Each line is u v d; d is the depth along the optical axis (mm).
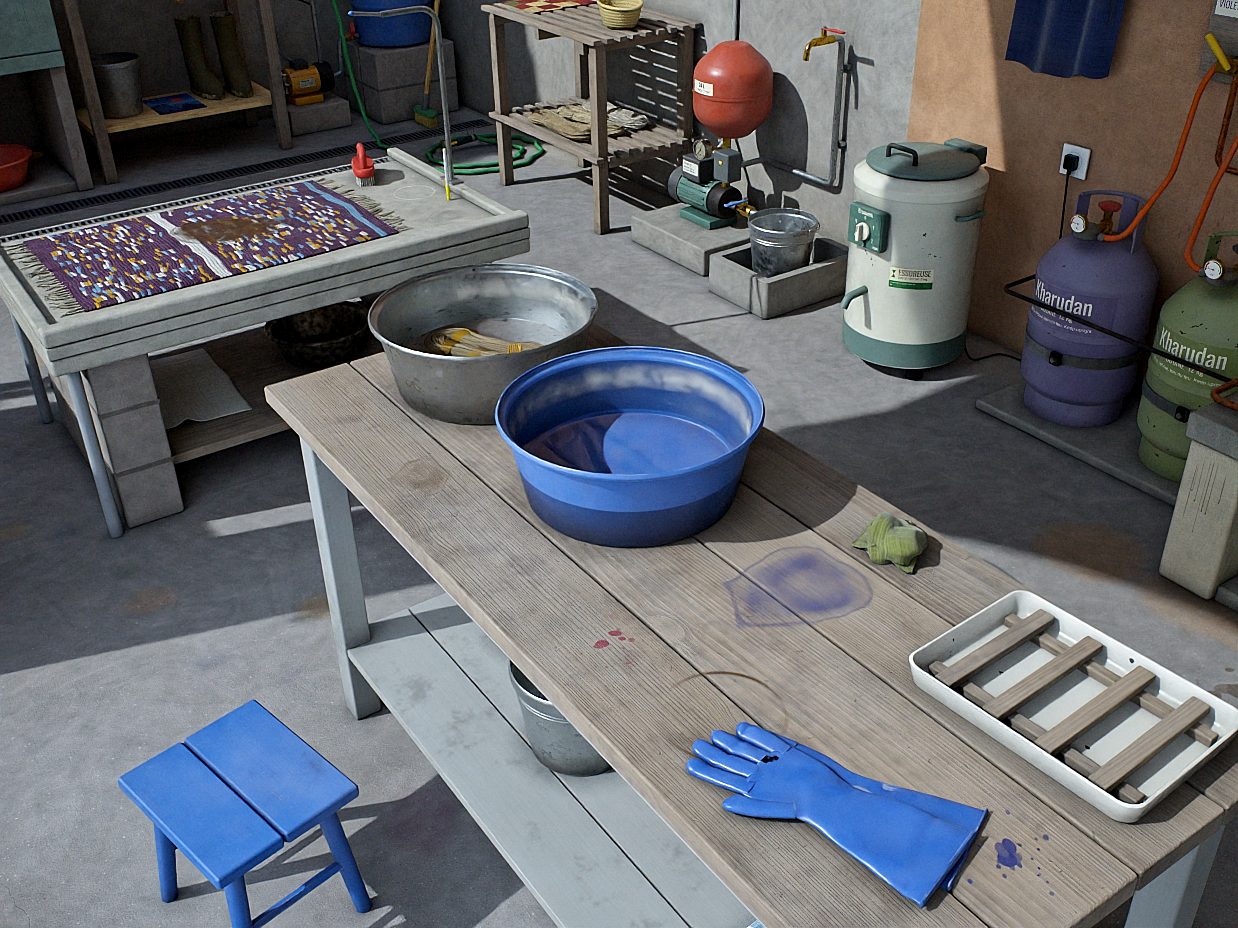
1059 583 2777
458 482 1838
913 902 1177
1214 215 3103
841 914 1167
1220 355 2855
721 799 1293
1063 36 3222
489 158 5518
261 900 2072
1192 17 2994
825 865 1217
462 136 5753
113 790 2292
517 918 2032
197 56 5619
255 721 2040
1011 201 3612
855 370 3687
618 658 1489
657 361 1894
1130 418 3349
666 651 1498
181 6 5702
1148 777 1301
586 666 1478
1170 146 3144
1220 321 2846
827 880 1201
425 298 2167
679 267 4396
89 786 2302
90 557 2935
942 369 3682
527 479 1703
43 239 3223
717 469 1641
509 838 1946
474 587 1616
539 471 1652
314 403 2058
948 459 3242
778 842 1243
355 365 2177
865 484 3146
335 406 2048
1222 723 1358
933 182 3321
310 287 2960
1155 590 2748
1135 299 3107
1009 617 1514
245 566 2892
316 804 1882
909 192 3318
